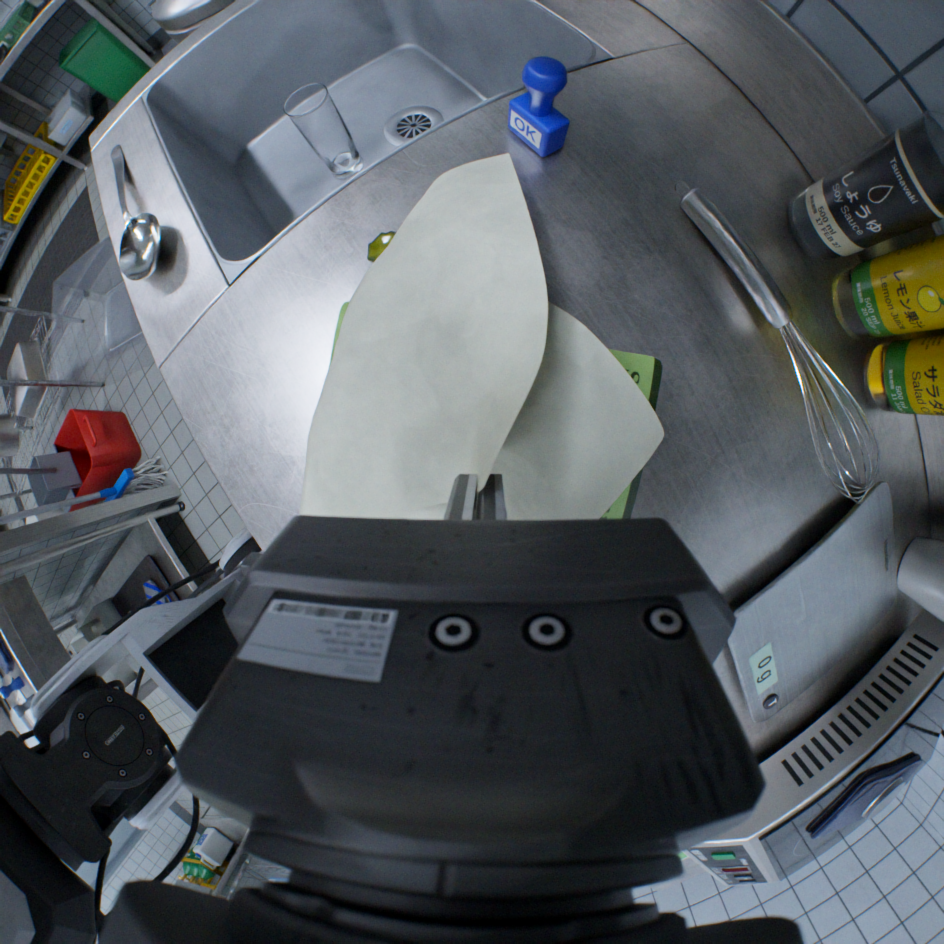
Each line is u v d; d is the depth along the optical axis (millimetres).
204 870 1111
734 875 229
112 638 232
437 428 178
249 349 226
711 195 193
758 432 217
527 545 71
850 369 203
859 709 205
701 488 225
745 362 211
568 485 192
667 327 211
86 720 165
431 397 174
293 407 231
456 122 195
